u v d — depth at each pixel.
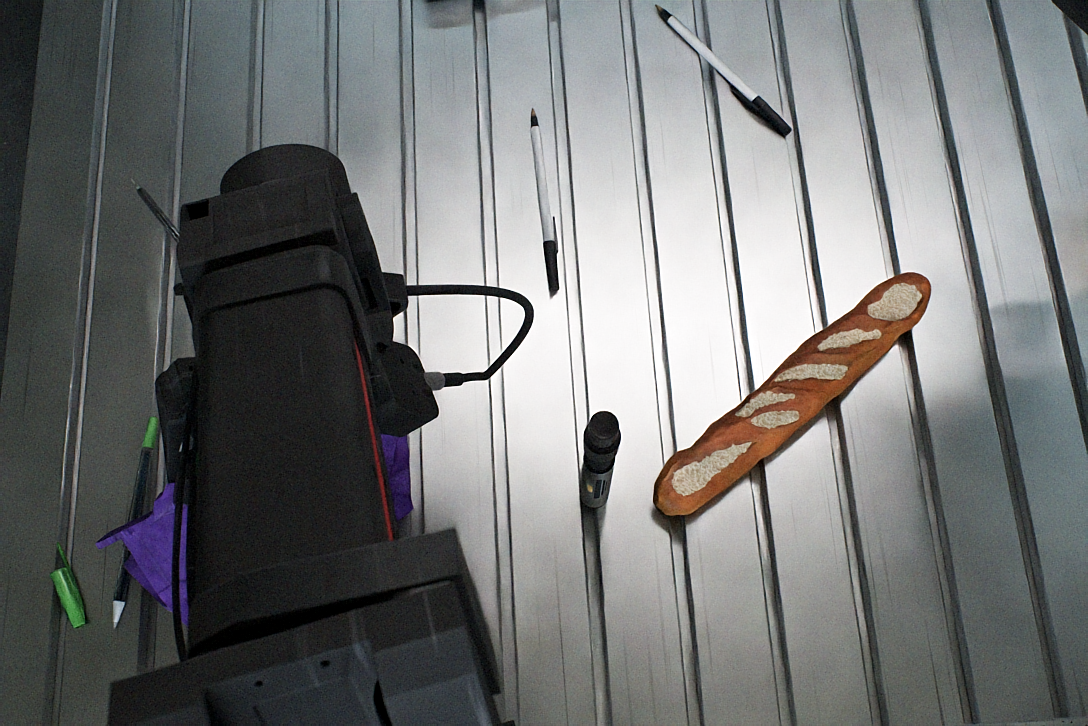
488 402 0.771
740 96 0.847
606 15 0.876
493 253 0.822
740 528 0.743
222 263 0.417
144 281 0.800
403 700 0.264
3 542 0.738
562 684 0.709
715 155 0.849
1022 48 0.867
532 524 0.743
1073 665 0.714
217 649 0.278
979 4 0.880
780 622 0.728
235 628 0.277
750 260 0.807
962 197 0.828
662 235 0.813
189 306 0.620
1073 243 0.812
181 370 0.589
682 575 0.744
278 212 0.440
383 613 0.273
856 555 0.749
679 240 0.812
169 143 0.838
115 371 0.778
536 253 0.808
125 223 0.816
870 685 0.721
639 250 0.809
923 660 0.715
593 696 0.707
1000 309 0.795
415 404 0.616
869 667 0.725
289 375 0.361
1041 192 0.827
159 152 0.835
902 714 0.704
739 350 0.797
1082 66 0.870
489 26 0.873
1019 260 0.807
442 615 0.270
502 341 0.786
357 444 0.333
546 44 0.867
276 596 0.278
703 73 0.873
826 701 0.706
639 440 0.762
